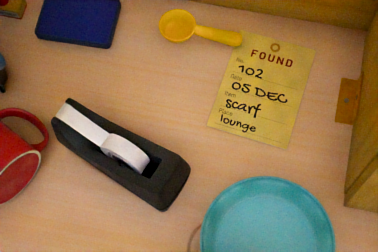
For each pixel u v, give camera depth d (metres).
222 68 0.773
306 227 0.693
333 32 0.785
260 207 0.703
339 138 0.734
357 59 0.770
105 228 0.707
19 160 0.674
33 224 0.712
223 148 0.736
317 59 0.773
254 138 0.737
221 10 0.803
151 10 0.808
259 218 0.699
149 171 0.709
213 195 0.716
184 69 0.775
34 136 0.751
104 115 0.757
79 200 0.720
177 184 0.682
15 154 0.662
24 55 0.791
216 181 0.721
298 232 0.691
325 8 0.756
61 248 0.701
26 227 0.711
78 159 0.738
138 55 0.785
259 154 0.731
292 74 0.765
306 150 0.731
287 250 0.685
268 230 0.693
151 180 0.664
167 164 0.667
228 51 0.782
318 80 0.762
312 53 0.775
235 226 0.696
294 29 0.789
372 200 0.653
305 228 0.693
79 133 0.705
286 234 0.691
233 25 0.795
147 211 0.712
